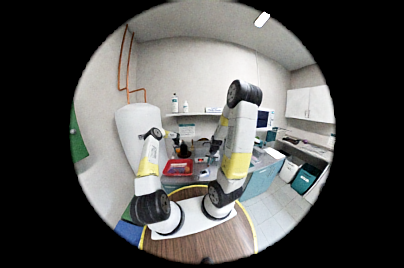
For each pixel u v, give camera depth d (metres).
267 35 0.421
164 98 0.869
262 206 0.671
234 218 0.227
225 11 0.278
